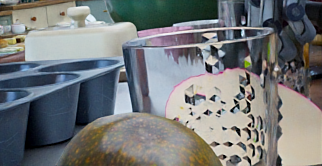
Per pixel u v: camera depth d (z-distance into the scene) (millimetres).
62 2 6730
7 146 567
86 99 711
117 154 295
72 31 1014
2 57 2863
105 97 720
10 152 571
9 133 565
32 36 1033
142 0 1190
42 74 701
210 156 313
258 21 537
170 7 1177
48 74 700
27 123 593
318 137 529
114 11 1242
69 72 698
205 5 1178
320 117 538
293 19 503
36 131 636
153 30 995
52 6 6605
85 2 6939
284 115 536
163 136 305
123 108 793
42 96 582
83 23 1048
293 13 502
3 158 567
